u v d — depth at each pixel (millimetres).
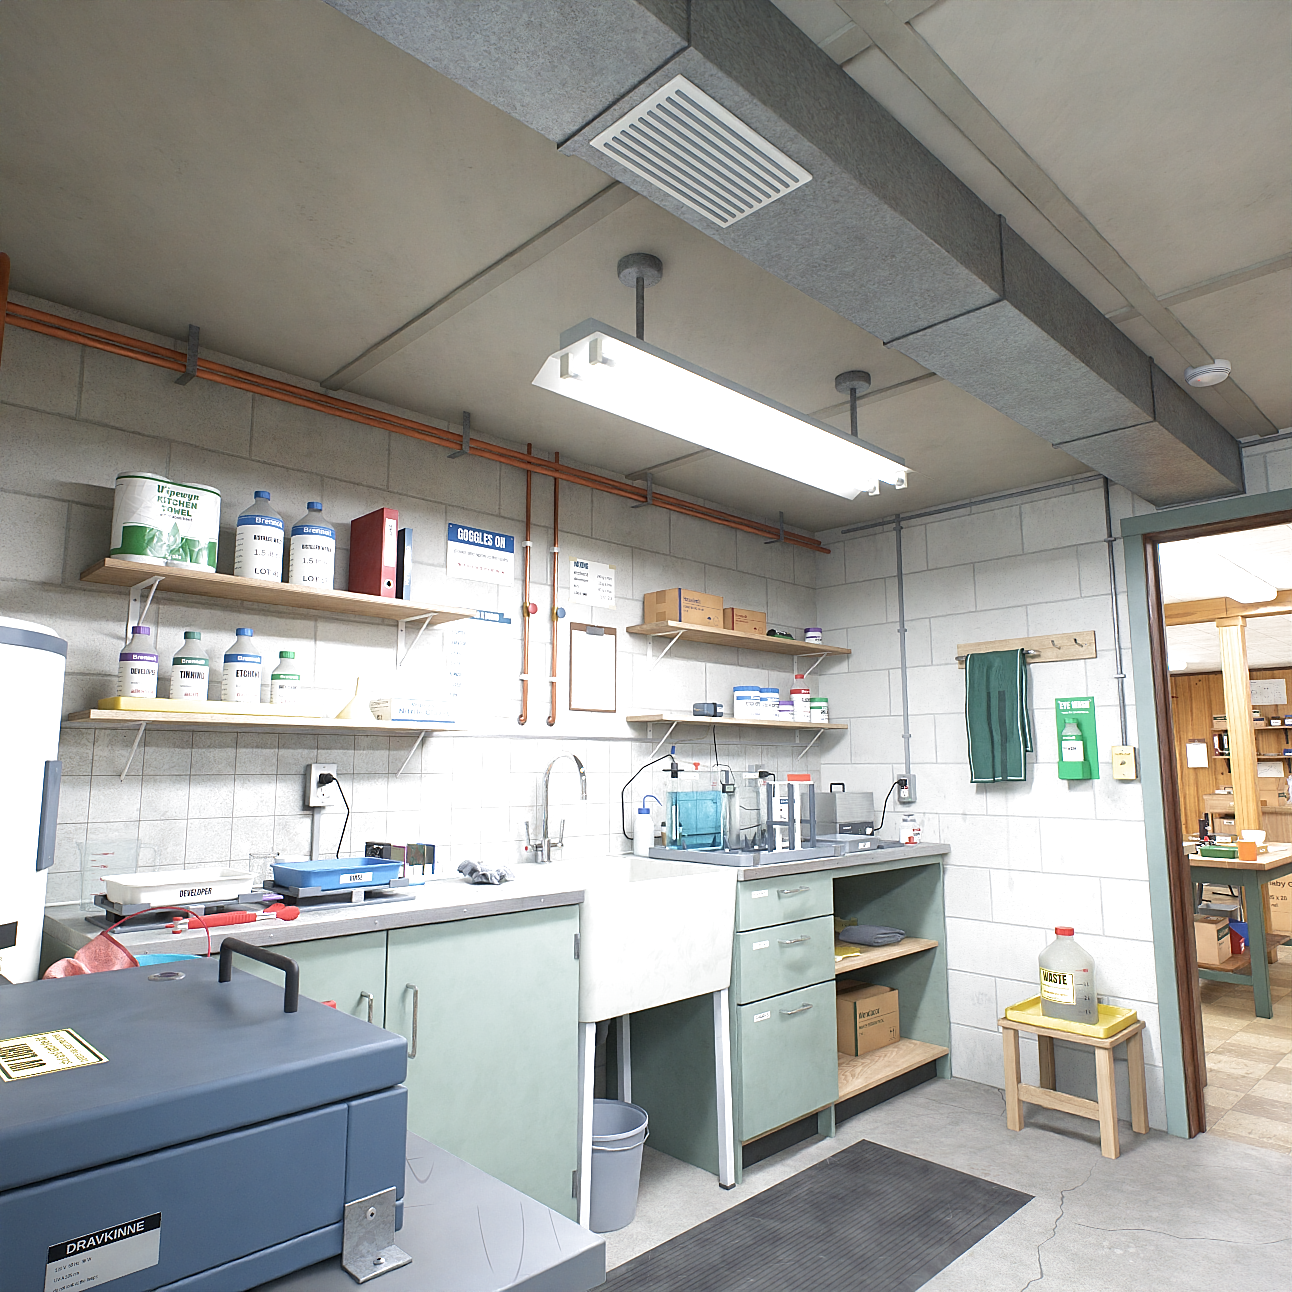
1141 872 3139
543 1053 2182
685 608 3295
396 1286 609
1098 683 3299
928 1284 2128
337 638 2561
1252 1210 2481
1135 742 3192
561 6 1086
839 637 4117
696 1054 2797
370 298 2132
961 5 1313
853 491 2727
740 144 1317
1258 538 4388
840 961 3229
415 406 2770
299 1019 732
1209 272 2024
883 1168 2731
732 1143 2634
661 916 2485
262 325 2261
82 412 2167
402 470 2760
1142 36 1369
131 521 2071
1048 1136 2979
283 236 1882
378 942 1917
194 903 1800
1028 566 3524
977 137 1571
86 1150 535
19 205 1778
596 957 2317
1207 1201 2532
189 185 1717
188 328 2276
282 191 1735
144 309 2182
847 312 1818
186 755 2247
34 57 1407
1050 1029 2974
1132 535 3249
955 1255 2251
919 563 3863
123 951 1093
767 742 3854
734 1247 2283
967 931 3563
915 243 1579
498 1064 2092
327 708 2520
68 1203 526
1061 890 3324
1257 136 1587
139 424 2253
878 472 2511
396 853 2473
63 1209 524
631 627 3329
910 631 3863
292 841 2409
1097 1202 2527
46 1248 517
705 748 3582
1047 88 1474
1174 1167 2747
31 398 2096
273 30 1356
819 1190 2590
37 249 1929
